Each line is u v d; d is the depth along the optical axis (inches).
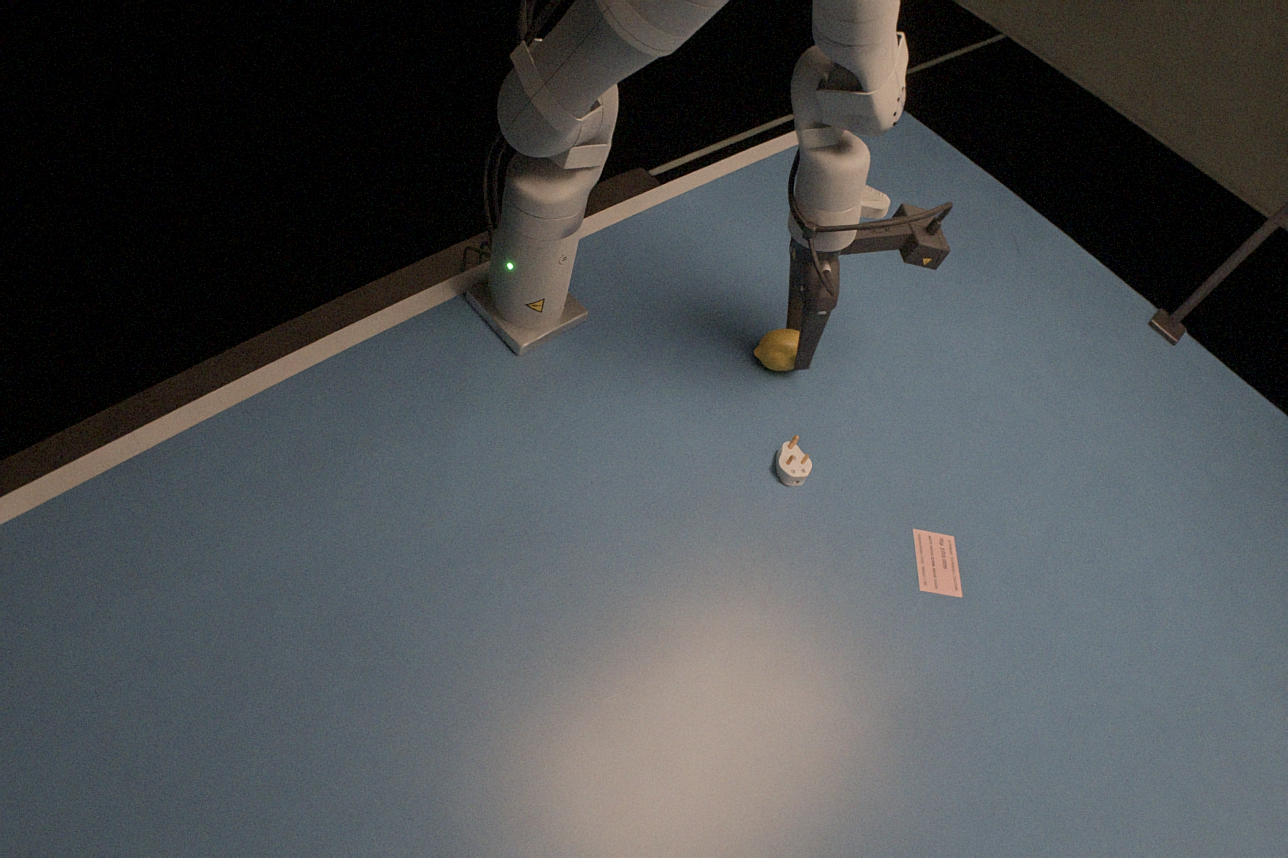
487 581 30.91
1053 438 42.42
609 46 24.52
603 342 39.37
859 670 31.92
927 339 44.81
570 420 36.22
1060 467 41.23
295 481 31.55
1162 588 37.85
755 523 35.08
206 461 31.14
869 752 29.92
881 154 55.71
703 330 41.30
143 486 29.88
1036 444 41.84
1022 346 46.49
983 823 29.03
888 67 25.33
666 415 37.54
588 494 34.17
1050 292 50.57
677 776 27.99
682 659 30.70
